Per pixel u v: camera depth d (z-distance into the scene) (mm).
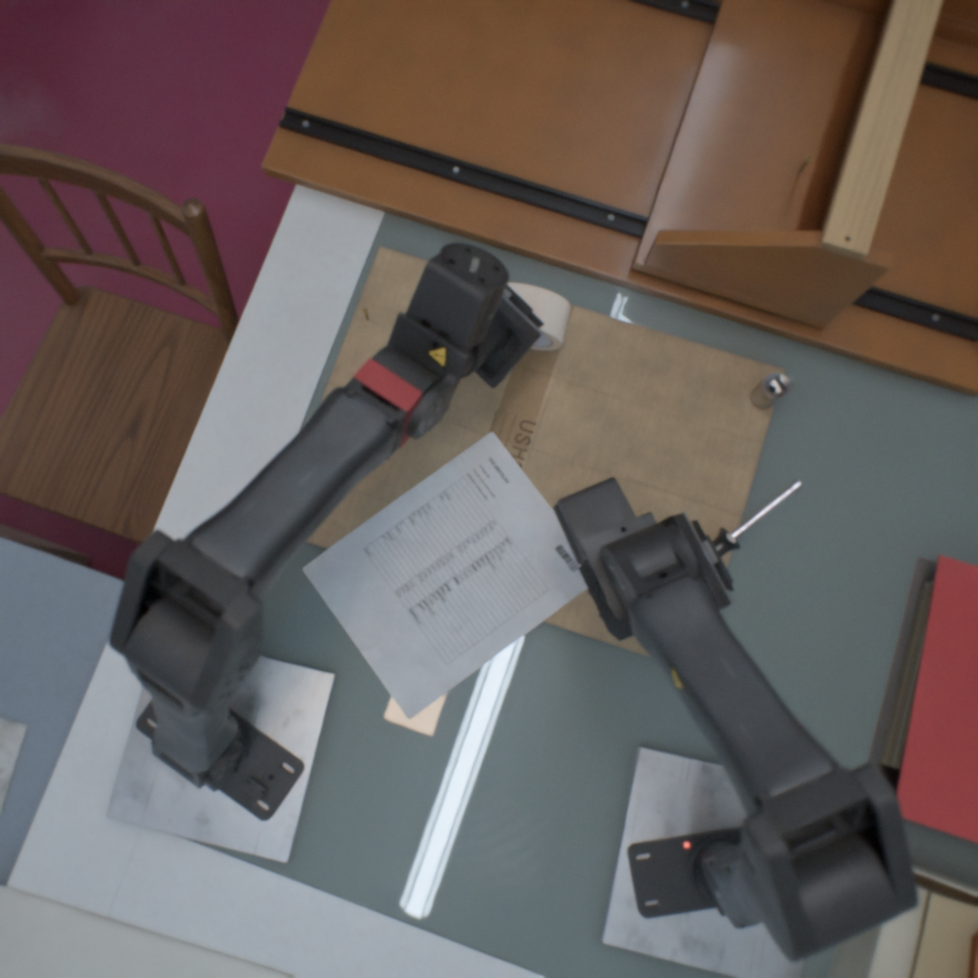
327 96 1018
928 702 841
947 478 940
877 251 793
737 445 948
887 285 959
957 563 881
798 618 918
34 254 1314
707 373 963
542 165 995
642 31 1021
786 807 477
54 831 901
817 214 945
